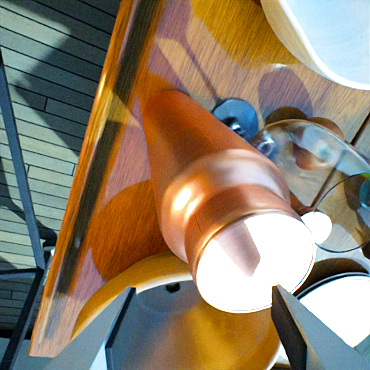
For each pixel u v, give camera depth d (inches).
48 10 33.52
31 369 47.36
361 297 22.10
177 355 18.17
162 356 17.97
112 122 13.35
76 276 16.81
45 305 16.33
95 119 12.40
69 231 14.55
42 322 16.85
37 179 42.02
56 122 39.10
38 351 18.90
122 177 14.64
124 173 14.56
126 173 14.58
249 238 4.11
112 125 13.41
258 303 4.77
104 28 35.44
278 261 4.42
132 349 17.27
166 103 10.44
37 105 37.70
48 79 36.63
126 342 3.72
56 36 34.79
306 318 3.37
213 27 12.40
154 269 12.01
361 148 16.64
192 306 19.13
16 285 49.43
